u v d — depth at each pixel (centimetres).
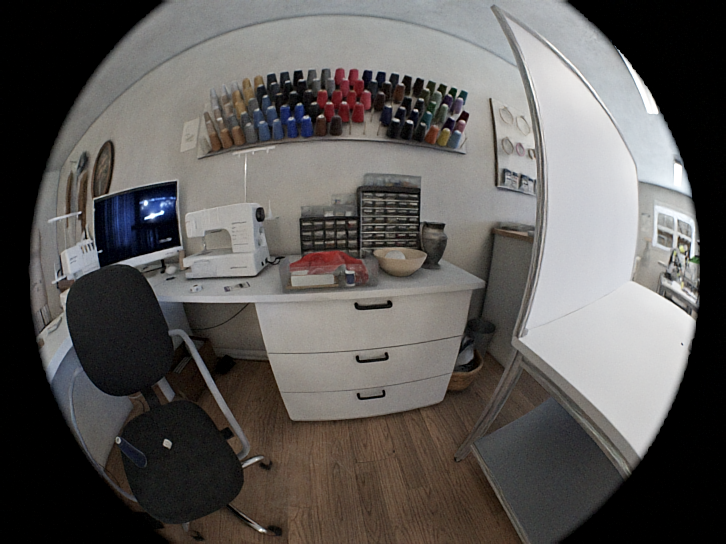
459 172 116.2
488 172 118.7
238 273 75.2
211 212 69.6
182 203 94.1
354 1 52.8
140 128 64.5
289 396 77.3
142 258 71.8
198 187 94.0
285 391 76.1
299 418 82.6
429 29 77.9
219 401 38.3
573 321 43.5
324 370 75.2
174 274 79.1
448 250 130.0
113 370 24.7
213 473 24.4
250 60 72.6
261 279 74.8
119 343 29.3
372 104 96.0
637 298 43.0
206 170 92.2
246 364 122.7
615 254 50.2
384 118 93.8
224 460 30.1
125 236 60.5
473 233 129.5
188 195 93.8
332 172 106.4
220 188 97.5
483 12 40.8
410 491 49.1
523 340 40.7
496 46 74.8
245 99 77.1
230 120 77.1
